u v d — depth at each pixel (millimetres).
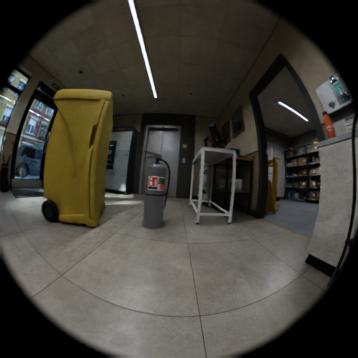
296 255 345
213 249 683
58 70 833
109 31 563
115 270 390
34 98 728
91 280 266
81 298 146
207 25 593
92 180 789
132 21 496
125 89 2164
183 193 3215
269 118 2413
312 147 1803
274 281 247
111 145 2843
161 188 1064
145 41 944
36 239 273
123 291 274
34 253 174
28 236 232
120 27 554
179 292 316
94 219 787
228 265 485
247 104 1618
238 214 1599
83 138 753
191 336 92
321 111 298
